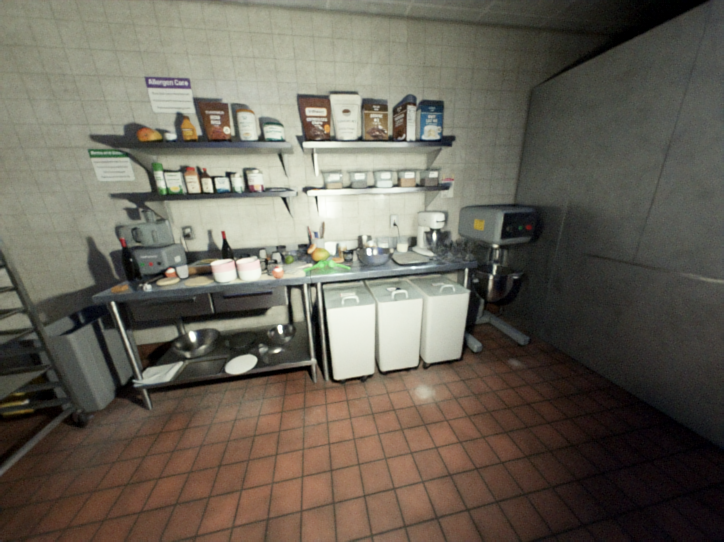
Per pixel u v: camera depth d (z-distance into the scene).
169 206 2.038
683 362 1.479
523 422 1.562
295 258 2.075
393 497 1.200
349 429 1.560
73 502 1.230
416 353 1.906
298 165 2.126
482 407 1.682
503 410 1.653
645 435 1.451
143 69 1.766
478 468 1.312
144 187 1.969
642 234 1.613
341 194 2.116
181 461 1.406
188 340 2.099
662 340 1.562
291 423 1.617
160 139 1.761
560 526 1.074
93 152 1.846
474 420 1.589
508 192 2.555
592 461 1.324
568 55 2.273
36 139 1.769
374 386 1.904
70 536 1.104
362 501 1.189
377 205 2.348
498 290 2.149
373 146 1.911
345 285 2.067
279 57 1.888
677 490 1.185
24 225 1.899
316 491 1.237
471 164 2.400
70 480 1.330
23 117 1.724
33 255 1.964
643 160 1.576
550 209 2.218
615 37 2.303
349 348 1.770
